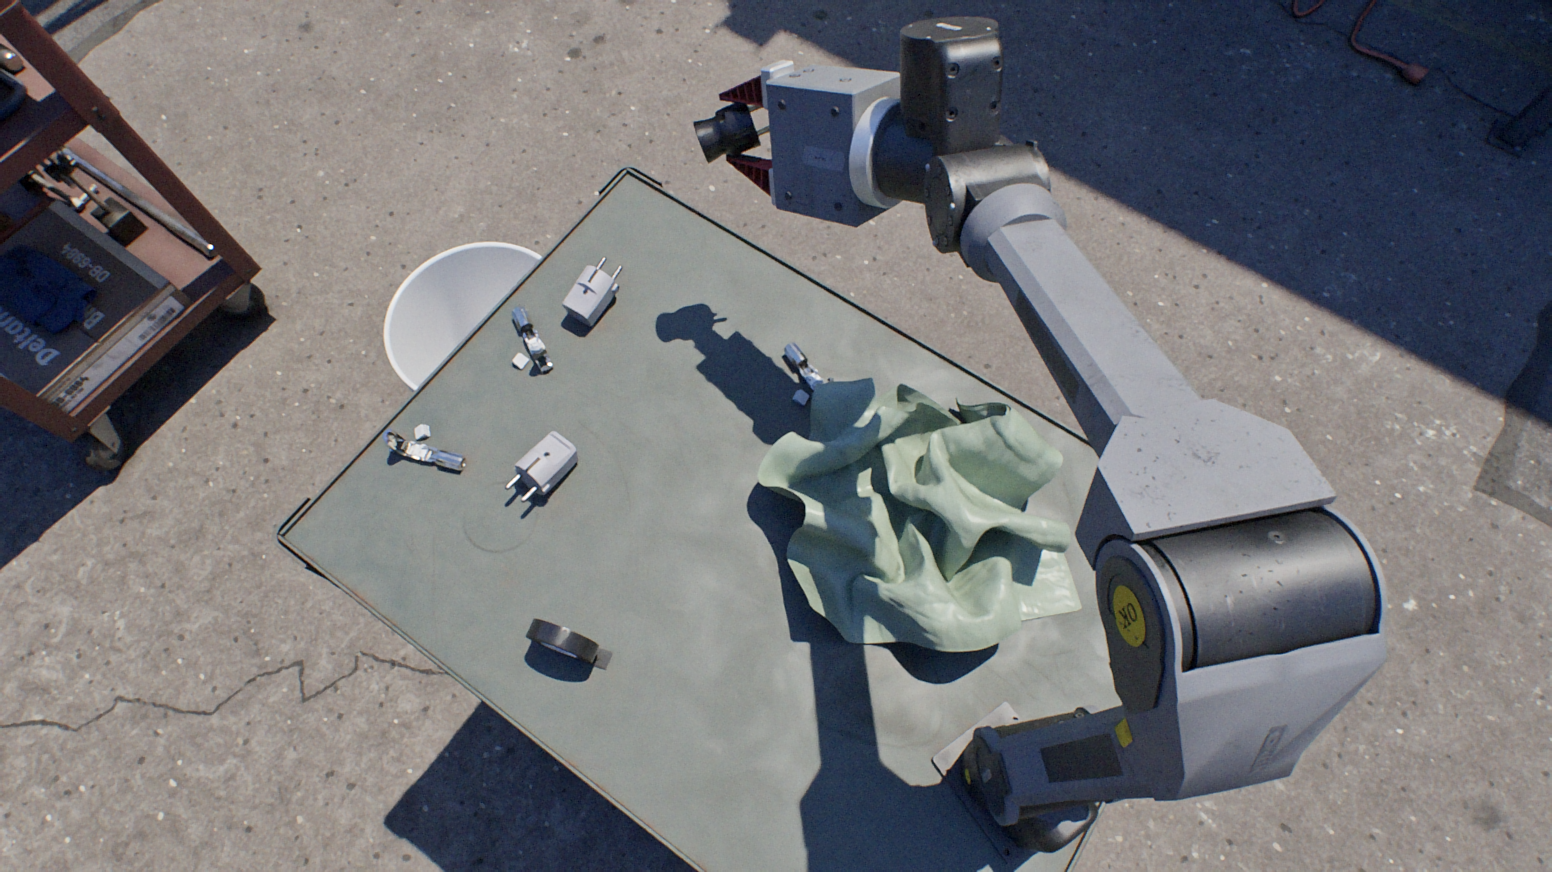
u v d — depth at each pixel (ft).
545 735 2.296
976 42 1.610
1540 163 6.481
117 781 4.828
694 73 6.799
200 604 5.204
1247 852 4.703
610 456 2.598
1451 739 4.927
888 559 2.346
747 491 2.556
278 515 5.417
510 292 2.796
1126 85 6.762
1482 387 5.773
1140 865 4.678
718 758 2.275
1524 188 6.394
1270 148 6.530
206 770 4.850
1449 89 6.753
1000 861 2.184
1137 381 1.203
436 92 6.720
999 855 2.189
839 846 2.196
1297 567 1.011
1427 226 6.263
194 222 5.018
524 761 4.872
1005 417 2.336
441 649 2.380
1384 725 4.955
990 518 2.234
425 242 6.193
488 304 5.199
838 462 2.429
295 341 5.886
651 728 2.303
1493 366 5.832
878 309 5.991
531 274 2.835
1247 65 6.842
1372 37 6.958
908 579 2.318
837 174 1.966
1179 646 0.993
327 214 6.283
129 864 4.670
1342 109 6.675
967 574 2.393
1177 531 1.054
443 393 2.676
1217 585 1.002
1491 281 6.087
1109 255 6.163
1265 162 6.480
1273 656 1.010
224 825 4.744
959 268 6.119
